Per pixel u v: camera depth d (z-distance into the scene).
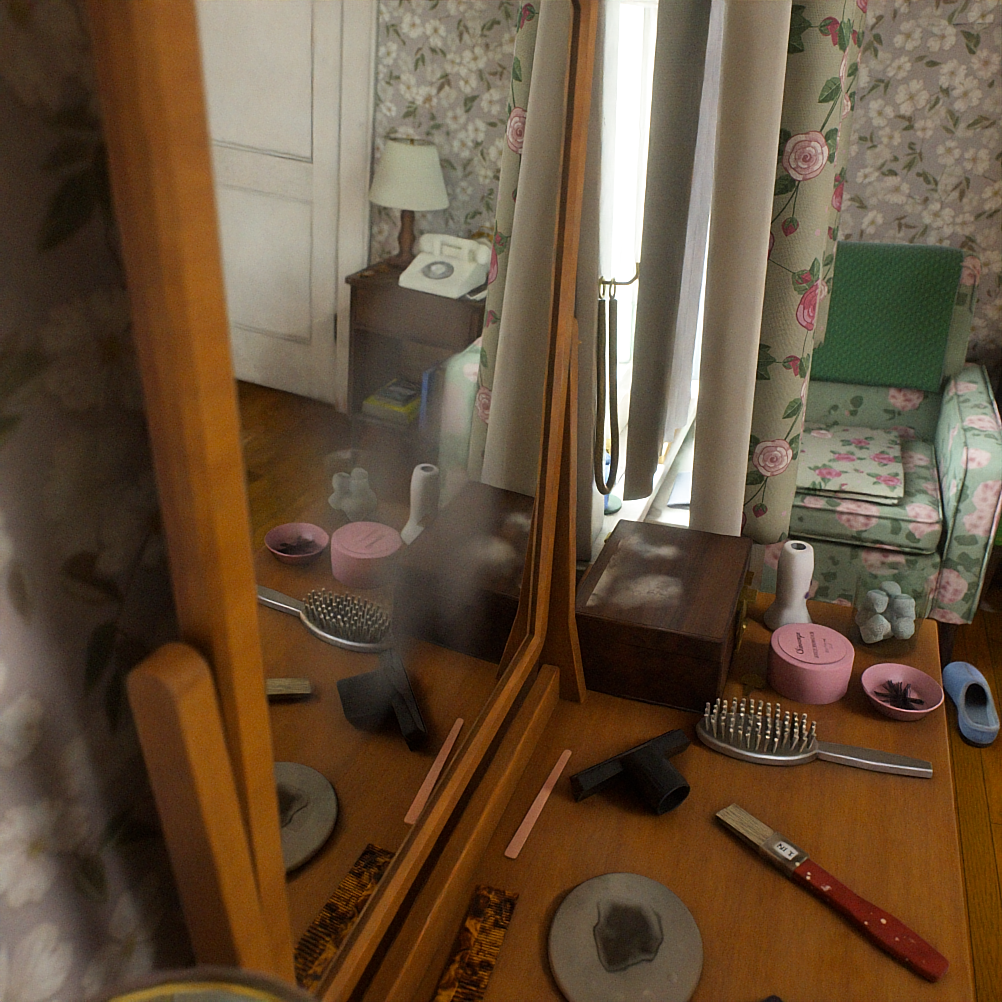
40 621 0.403
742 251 0.975
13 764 0.400
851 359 2.457
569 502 0.889
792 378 1.082
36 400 0.385
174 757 0.372
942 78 2.282
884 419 2.486
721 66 0.927
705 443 1.091
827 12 0.908
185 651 0.368
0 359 0.365
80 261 0.396
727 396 1.049
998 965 1.504
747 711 0.976
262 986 0.315
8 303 0.365
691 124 1.170
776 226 1.011
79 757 0.438
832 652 0.986
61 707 0.422
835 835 0.820
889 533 2.061
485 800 0.807
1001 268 2.418
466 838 0.768
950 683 2.107
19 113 0.357
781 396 1.091
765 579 2.238
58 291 0.387
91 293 0.405
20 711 0.400
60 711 0.422
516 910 0.756
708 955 0.714
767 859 0.793
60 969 0.445
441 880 0.730
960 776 1.894
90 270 0.402
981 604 2.470
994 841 1.738
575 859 0.802
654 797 0.830
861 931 0.731
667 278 1.181
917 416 2.455
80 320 0.401
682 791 0.852
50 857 0.429
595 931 0.723
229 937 0.418
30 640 0.400
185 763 0.372
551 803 0.862
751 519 1.172
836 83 0.943
